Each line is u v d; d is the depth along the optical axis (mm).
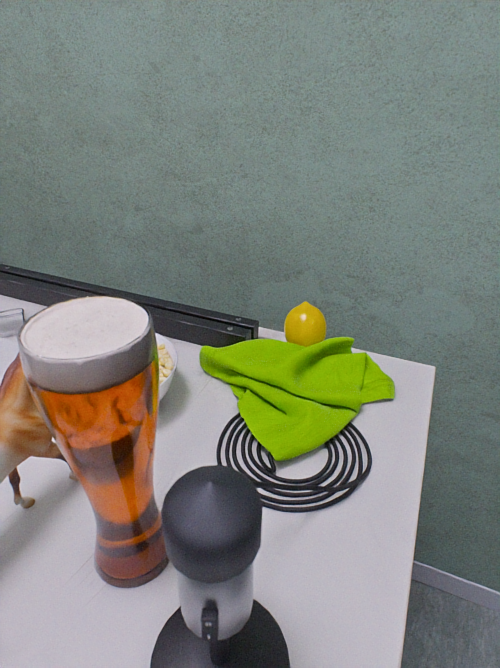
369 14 600
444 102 614
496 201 646
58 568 381
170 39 720
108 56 776
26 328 268
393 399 574
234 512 209
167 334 695
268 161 752
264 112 716
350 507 435
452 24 570
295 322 629
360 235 751
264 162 756
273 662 309
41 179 974
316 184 739
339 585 370
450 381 815
